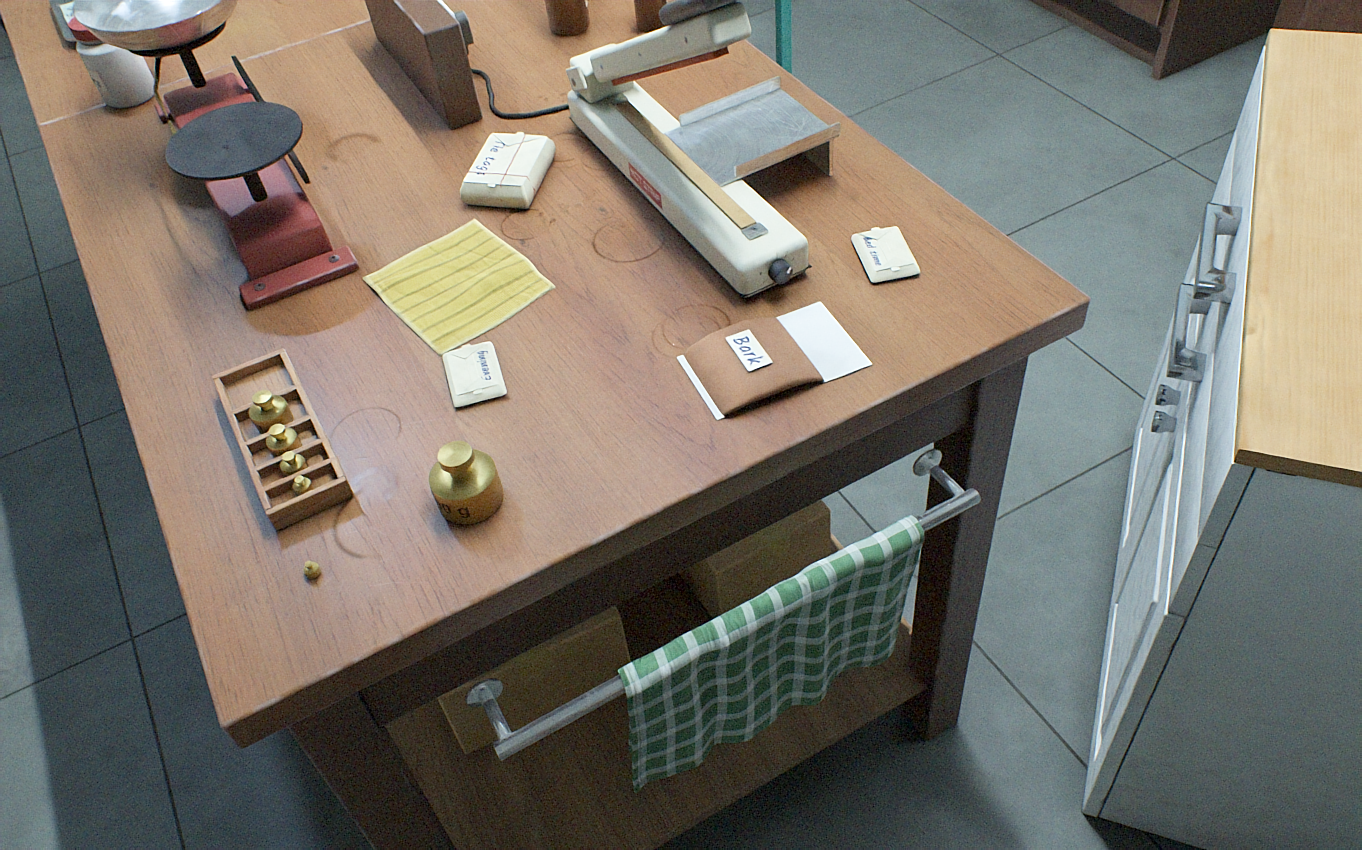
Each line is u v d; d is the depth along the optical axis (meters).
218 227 1.267
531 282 1.147
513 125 1.359
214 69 1.520
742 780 1.498
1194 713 1.324
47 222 2.843
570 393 1.035
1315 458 0.999
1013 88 2.858
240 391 1.060
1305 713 1.251
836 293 1.096
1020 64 2.930
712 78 1.390
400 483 0.977
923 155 2.700
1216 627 1.200
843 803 1.628
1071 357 2.196
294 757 1.761
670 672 0.958
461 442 0.920
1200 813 1.476
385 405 1.046
